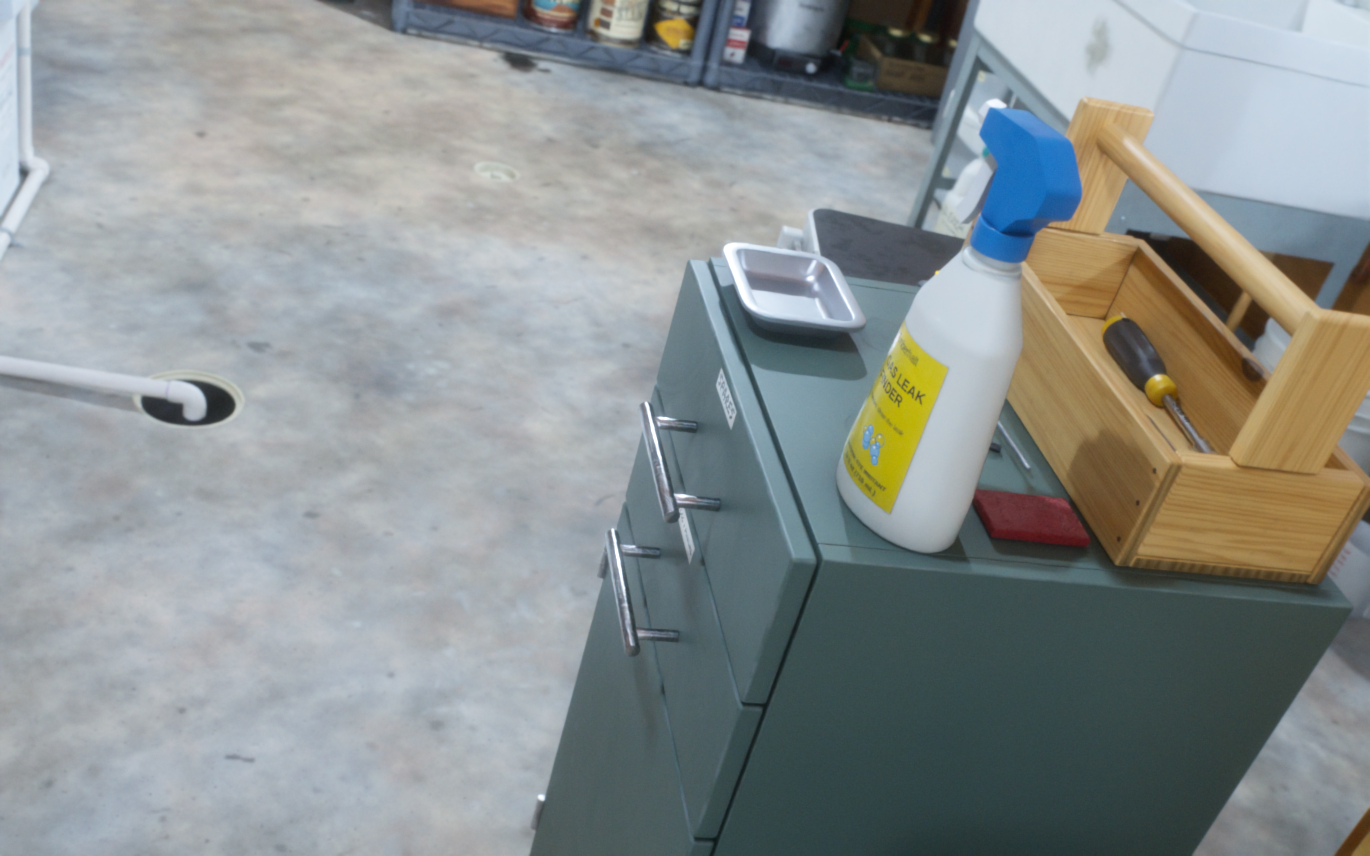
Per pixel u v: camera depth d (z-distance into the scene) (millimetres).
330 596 1892
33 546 1839
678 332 1139
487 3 3926
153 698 1672
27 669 1663
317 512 2035
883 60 4204
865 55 4323
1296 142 2519
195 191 2788
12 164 2502
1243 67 2410
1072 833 1011
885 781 945
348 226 2819
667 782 1027
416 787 1652
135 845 1496
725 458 970
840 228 1575
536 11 3944
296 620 1838
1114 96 2573
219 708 1683
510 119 3524
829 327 1036
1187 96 2429
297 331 2439
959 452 810
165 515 1952
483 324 2616
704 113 3917
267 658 1770
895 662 879
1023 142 748
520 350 2567
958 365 789
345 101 3362
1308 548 907
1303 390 827
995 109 772
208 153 2946
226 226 2697
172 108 3092
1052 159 738
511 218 3036
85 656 1702
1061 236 1142
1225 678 937
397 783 1650
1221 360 1038
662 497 960
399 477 2153
